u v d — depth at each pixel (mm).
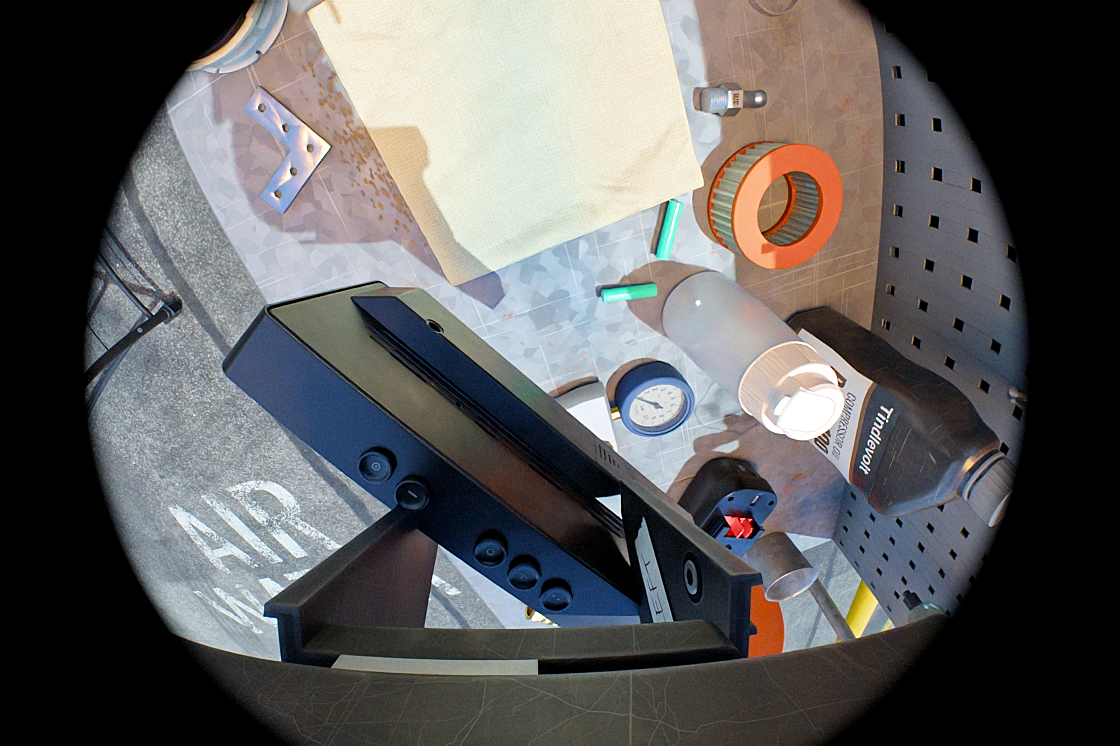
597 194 290
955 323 306
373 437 87
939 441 226
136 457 1324
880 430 268
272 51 220
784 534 548
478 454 100
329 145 252
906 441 247
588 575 96
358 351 96
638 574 101
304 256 289
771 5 243
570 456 125
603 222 296
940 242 279
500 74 246
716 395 407
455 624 2098
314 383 84
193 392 1233
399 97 244
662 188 289
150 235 977
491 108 255
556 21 235
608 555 106
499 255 300
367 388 88
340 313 103
